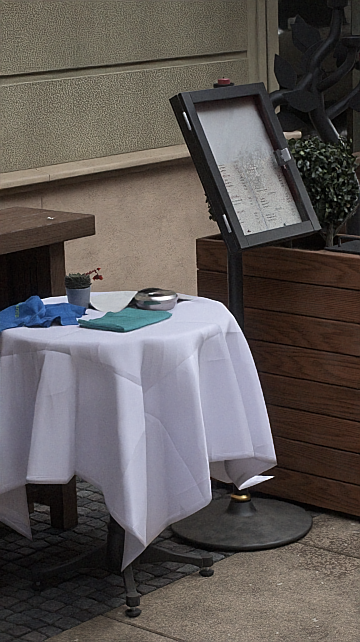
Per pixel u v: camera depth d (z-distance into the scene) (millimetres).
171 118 5539
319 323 4765
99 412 4019
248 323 4947
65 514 4837
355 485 4791
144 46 5396
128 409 3947
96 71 5255
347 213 4931
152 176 5462
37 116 5073
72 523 4865
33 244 4550
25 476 4129
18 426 4109
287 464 4949
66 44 5128
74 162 5202
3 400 4081
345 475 4807
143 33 5385
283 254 4806
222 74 5710
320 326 4765
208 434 4166
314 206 4751
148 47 5411
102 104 5281
